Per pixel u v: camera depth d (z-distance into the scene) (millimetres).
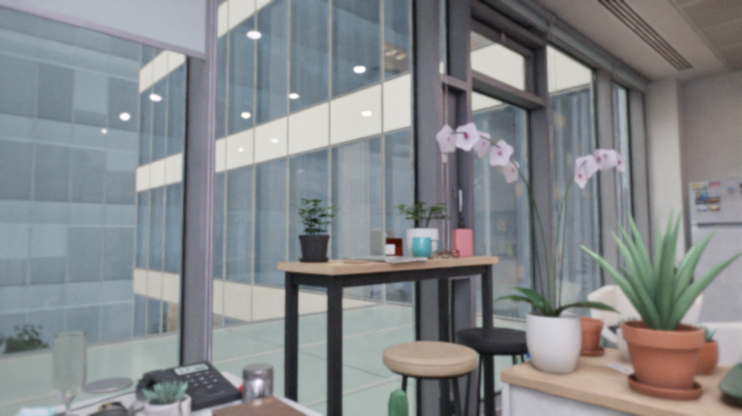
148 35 1578
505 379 1049
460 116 2927
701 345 863
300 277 1719
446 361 1543
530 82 3653
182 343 1761
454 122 2912
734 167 4895
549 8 3533
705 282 846
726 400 859
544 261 3564
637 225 5186
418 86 2765
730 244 4297
